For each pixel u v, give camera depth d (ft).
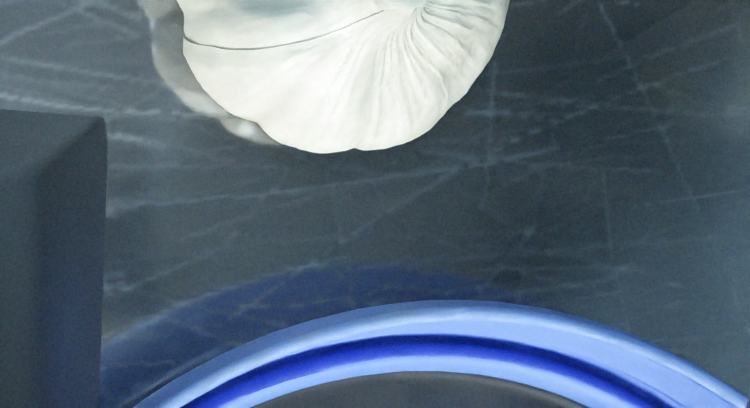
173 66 1.010
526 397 1.067
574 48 1.068
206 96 1.016
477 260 1.062
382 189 1.045
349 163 1.039
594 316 1.083
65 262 0.339
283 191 1.031
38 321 0.314
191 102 1.014
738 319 1.107
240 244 1.027
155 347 1.019
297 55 0.894
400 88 0.932
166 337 1.020
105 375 1.013
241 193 1.025
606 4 1.071
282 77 0.905
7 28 0.986
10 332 0.303
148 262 1.014
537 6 1.061
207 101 1.016
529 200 1.068
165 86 1.010
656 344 1.094
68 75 0.996
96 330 0.395
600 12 1.070
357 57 0.899
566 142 1.071
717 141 1.095
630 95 1.079
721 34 1.091
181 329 1.022
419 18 0.896
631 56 1.077
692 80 1.088
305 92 0.914
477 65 0.961
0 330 0.300
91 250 0.375
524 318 0.953
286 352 0.924
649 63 1.080
